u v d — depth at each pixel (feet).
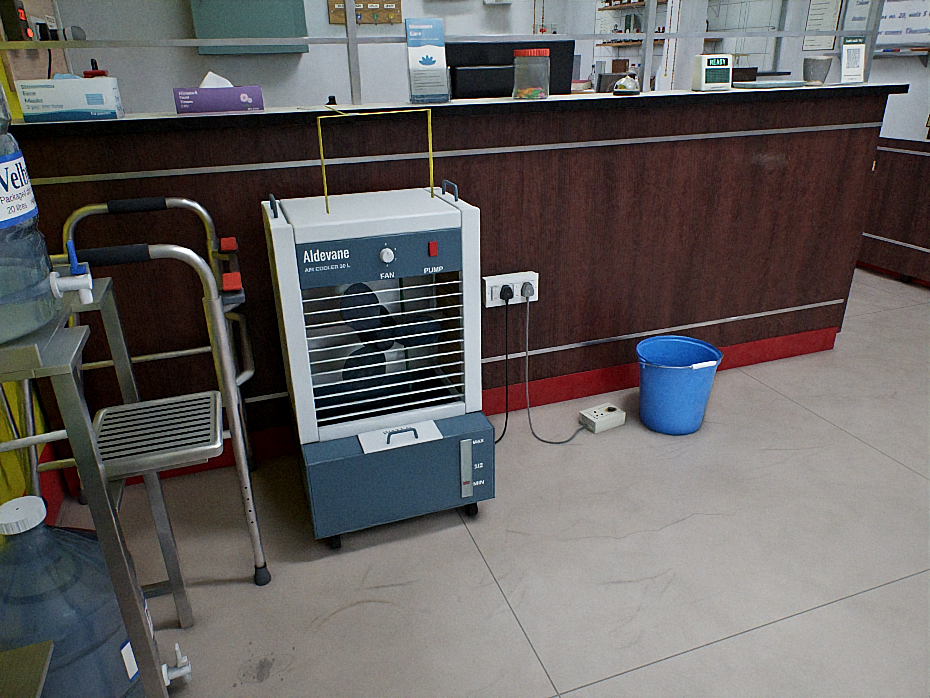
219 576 5.100
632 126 6.577
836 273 8.254
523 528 5.541
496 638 4.497
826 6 11.888
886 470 6.187
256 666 4.331
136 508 5.909
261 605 4.818
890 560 5.099
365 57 10.187
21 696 2.768
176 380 6.020
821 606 4.692
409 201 5.159
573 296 7.096
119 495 3.102
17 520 3.297
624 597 4.811
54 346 2.795
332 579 5.044
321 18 9.789
